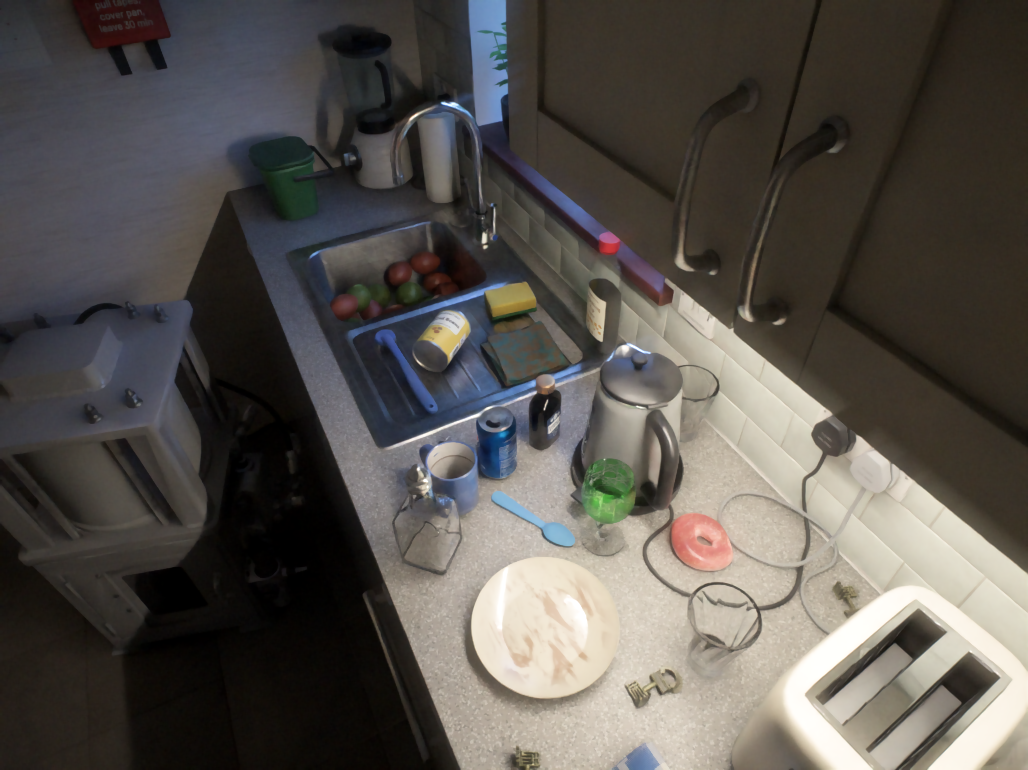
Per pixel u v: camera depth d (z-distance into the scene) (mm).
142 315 1537
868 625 685
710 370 1105
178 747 1636
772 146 423
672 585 925
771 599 912
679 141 514
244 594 1730
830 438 854
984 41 301
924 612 693
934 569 819
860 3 339
